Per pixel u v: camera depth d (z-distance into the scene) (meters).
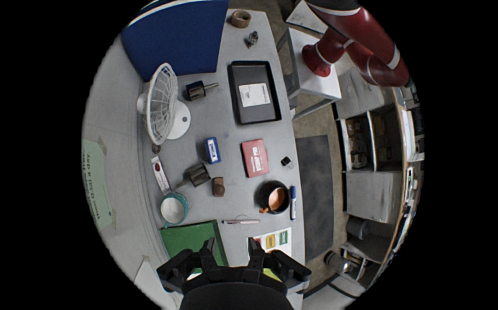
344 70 1.850
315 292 1.339
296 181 0.577
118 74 0.228
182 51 0.348
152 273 0.243
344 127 1.565
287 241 0.547
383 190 1.022
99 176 0.159
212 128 0.498
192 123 0.479
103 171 0.179
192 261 0.122
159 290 0.216
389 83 0.219
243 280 0.086
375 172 1.147
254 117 0.541
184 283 0.075
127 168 0.302
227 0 0.209
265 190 0.492
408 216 0.669
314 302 1.129
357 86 1.208
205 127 0.491
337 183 1.610
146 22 0.176
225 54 0.528
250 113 0.537
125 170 0.289
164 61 0.362
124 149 0.295
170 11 0.186
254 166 0.514
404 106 0.904
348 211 1.504
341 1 0.051
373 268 1.112
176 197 0.374
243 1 1.437
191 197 0.461
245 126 0.532
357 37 0.140
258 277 0.089
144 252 0.264
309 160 1.492
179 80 0.471
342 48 0.499
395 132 1.173
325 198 1.533
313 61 0.664
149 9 0.162
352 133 1.498
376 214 1.082
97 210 0.119
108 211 0.165
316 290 1.374
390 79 0.194
